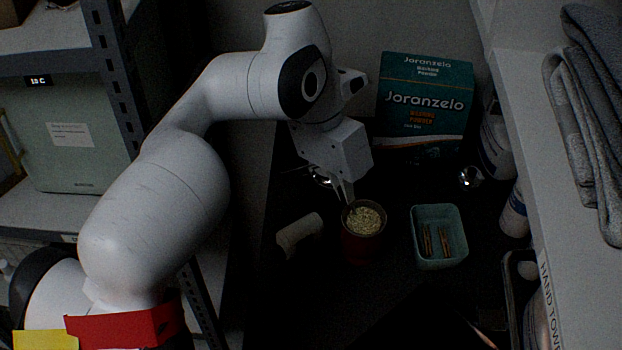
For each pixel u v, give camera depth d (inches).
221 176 21.20
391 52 41.84
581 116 16.55
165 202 18.81
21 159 36.36
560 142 17.59
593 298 13.76
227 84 27.35
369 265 40.34
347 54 44.96
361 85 32.92
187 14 42.01
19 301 18.16
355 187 45.04
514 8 19.34
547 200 15.97
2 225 38.22
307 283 39.29
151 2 28.83
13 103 31.80
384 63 40.90
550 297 14.19
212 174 20.71
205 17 41.58
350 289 39.03
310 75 27.17
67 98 31.55
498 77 20.12
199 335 51.77
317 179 42.34
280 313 37.70
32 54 24.79
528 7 19.23
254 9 41.64
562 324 13.29
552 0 18.83
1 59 24.89
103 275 17.67
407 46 44.01
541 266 15.10
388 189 44.97
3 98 31.40
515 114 18.39
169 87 42.79
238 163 56.41
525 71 20.00
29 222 38.46
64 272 19.06
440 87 39.31
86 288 18.51
